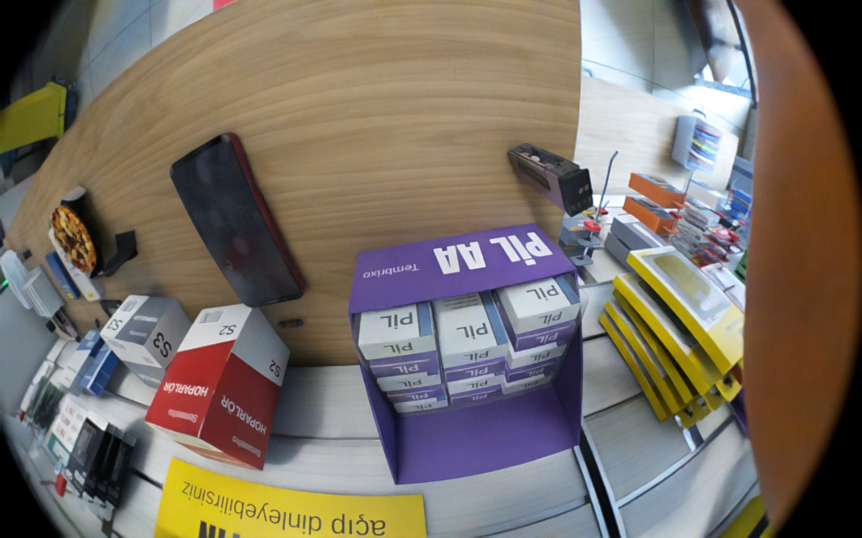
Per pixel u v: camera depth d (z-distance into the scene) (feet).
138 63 0.271
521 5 0.348
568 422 0.554
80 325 0.785
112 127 0.337
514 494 0.530
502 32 0.390
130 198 0.476
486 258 0.575
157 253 0.602
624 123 1.852
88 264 0.457
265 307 0.772
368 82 0.445
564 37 0.386
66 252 0.389
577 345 0.511
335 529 0.456
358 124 0.495
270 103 0.438
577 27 0.366
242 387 0.588
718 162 2.011
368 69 0.428
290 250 0.658
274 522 0.443
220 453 0.436
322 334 0.864
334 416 0.781
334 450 0.679
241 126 0.454
